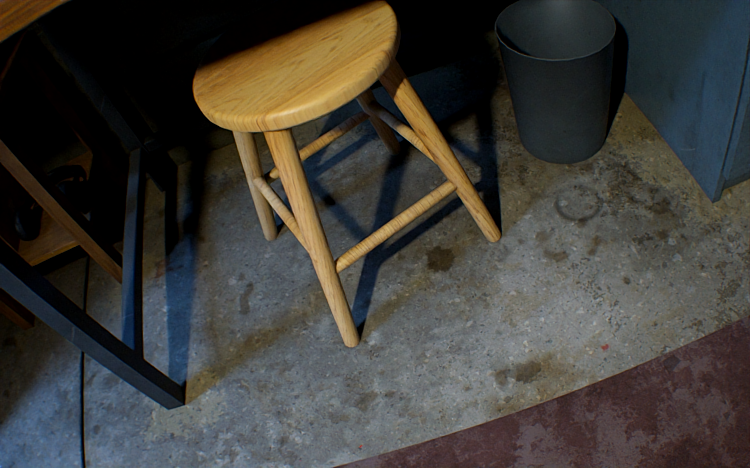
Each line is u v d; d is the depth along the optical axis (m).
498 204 1.073
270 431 0.921
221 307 1.095
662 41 0.905
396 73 0.752
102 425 1.001
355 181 1.196
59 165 1.270
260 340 1.030
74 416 1.028
